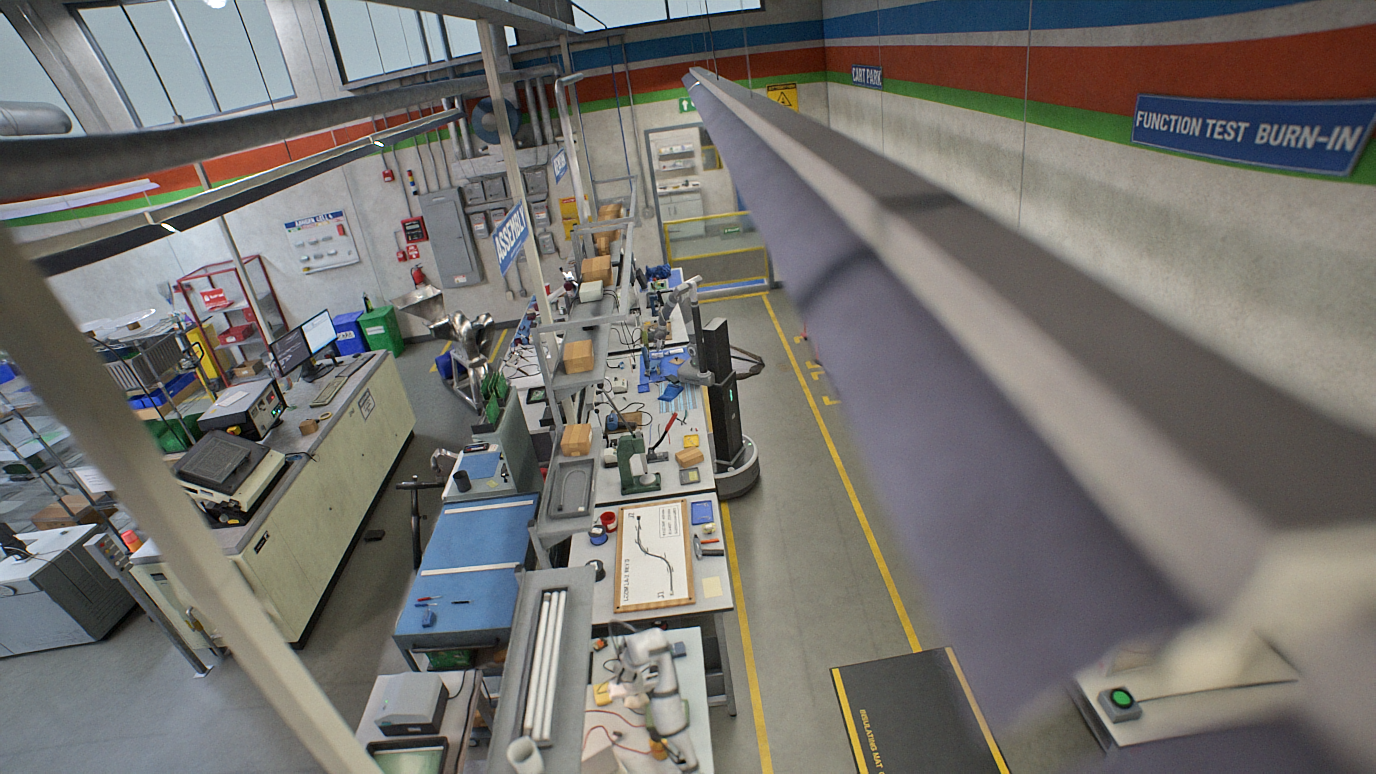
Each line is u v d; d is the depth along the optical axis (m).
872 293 0.641
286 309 7.951
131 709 3.489
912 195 0.736
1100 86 2.561
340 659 3.696
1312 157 1.715
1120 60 2.409
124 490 0.776
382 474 5.226
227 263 7.476
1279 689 1.925
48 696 3.672
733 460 4.654
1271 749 0.212
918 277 0.610
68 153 1.121
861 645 3.396
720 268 8.261
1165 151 2.259
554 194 7.515
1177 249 2.284
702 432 3.887
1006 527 0.346
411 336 8.259
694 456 3.601
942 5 3.893
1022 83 3.173
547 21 4.191
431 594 2.826
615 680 2.150
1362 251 1.638
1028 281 0.472
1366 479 0.241
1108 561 0.294
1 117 6.008
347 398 4.867
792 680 3.265
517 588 2.812
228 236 5.469
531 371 4.951
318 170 3.679
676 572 2.862
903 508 0.423
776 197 1.103
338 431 4.617
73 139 1.151
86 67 6.419
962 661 0.315
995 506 0.361
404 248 7.693
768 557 4.117
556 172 4.533
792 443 5.208
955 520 0.380
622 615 2.695
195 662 3.614
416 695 2.238
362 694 3.447
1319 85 1.688
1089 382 0.338
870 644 3.391
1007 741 2.744
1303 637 1.952
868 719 2.981
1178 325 0.380
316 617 4.002
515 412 3.804
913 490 0.426
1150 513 0.290
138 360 3.885
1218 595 0.249
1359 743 0.202
